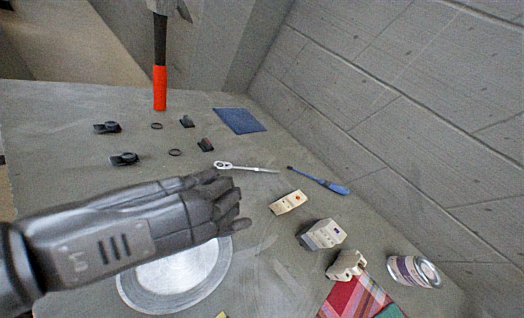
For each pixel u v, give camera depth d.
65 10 2.211
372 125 0.534
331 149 0.658
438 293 0.433
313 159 0.642
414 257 0.400
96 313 0.204
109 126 0.366
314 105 0.646
